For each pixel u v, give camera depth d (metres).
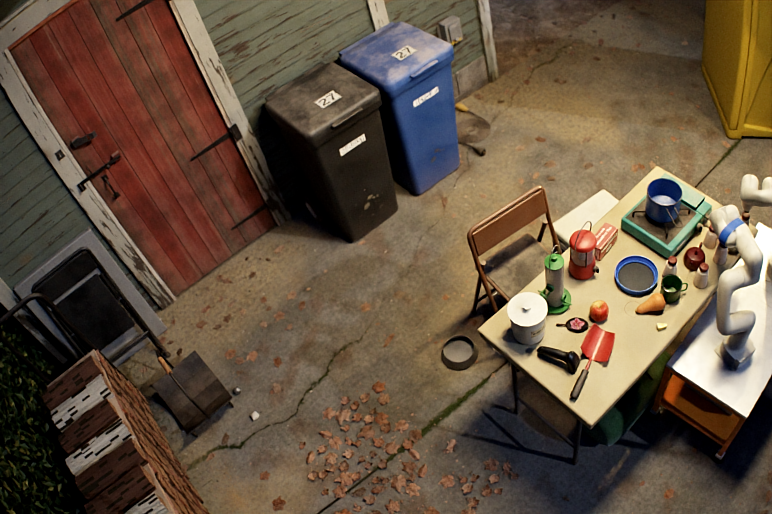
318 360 3.386
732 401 2.181
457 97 4.467
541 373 2.267
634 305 2.348
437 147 3.785
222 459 3.119
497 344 2.388
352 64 3.406
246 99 3.452
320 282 3.727
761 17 2.953
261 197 3.902
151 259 3.630
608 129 4.009
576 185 3.762
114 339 3.440
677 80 4.185
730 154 3.640
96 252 3.266
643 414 2.774
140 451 2.485
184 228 3.665
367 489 2.864
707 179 3.558
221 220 3.806
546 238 3.562
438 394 3.104
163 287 3.772
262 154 3.700
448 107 3.627
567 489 2.645
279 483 2.973
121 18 2.726
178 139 3.318
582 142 3.983
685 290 2.330
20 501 2.012
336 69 3.385
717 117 3.869
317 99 3.228
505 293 2.842
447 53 3.320
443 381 3.144
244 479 3.022
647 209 2.445
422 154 3.736
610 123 4.041
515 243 3.007
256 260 3.955
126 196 3.302
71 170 2.978
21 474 2.177
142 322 3.487
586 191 3.715
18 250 3.016
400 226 3.866
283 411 3.231
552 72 4.511
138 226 3.452
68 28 2.578
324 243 3.917
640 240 2.510
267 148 3.727
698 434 2.630
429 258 3.660
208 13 3.009
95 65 2.781
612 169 3.780
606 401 2.134
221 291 3.857
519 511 2.635
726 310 2.064
